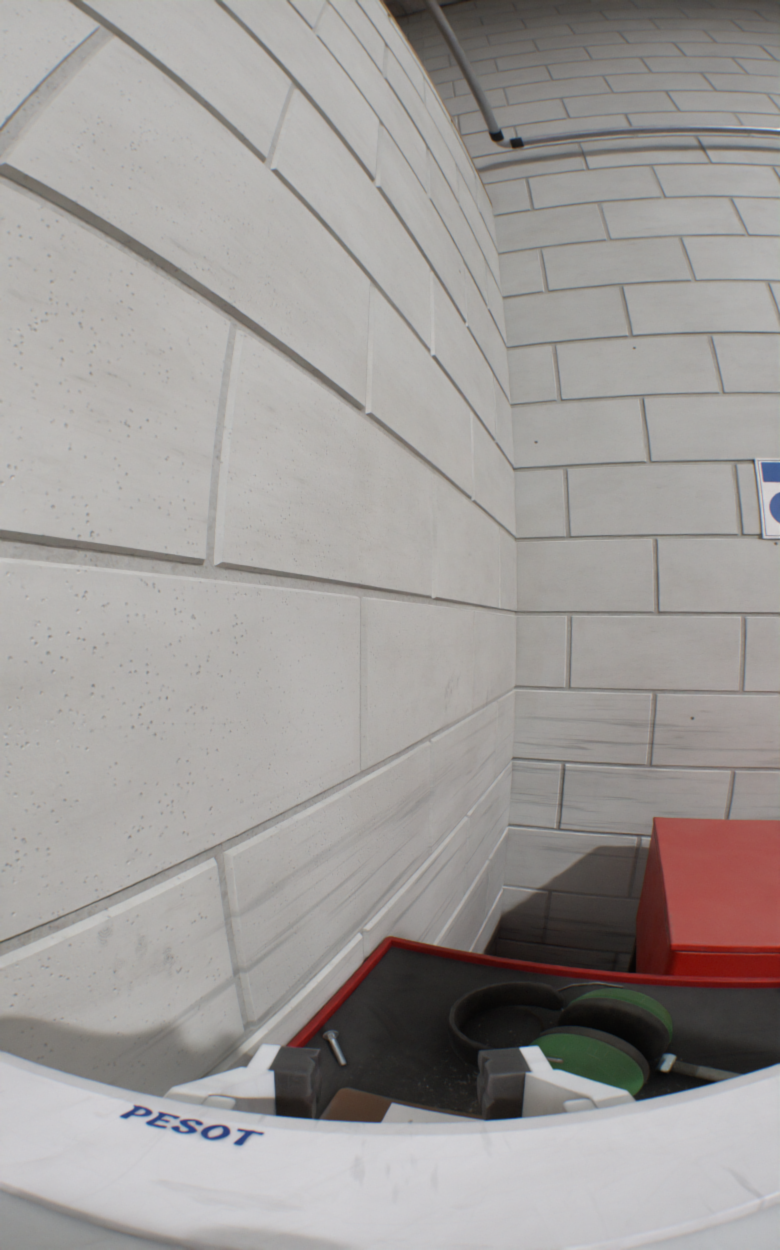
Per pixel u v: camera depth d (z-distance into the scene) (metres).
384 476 0.534
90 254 0.190
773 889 0.634
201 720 0.296
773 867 0.707
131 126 0.176
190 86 0.199
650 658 1.125
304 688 0.401
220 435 0.310
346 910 0.458
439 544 0.696
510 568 1.165
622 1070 0.249
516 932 1.231
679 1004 0.377
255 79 0.253
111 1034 0.199
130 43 0.139
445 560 0.721
